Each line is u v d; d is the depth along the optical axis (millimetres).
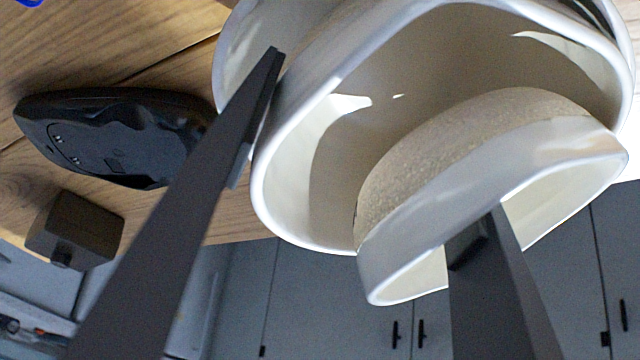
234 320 1743
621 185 1240
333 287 1599
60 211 284
